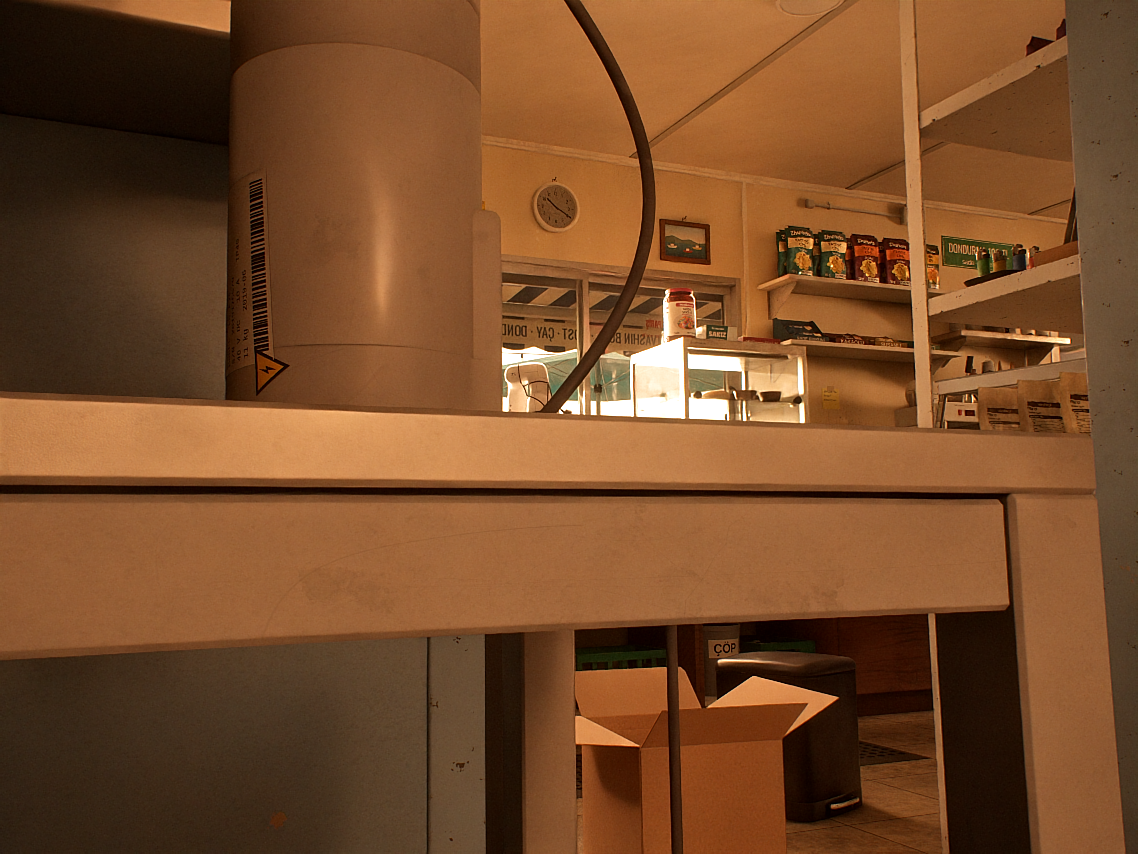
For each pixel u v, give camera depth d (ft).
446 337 1.228
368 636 0.693
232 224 1.257
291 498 0.683
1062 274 5.341
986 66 13.365
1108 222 4.770
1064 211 19.278
